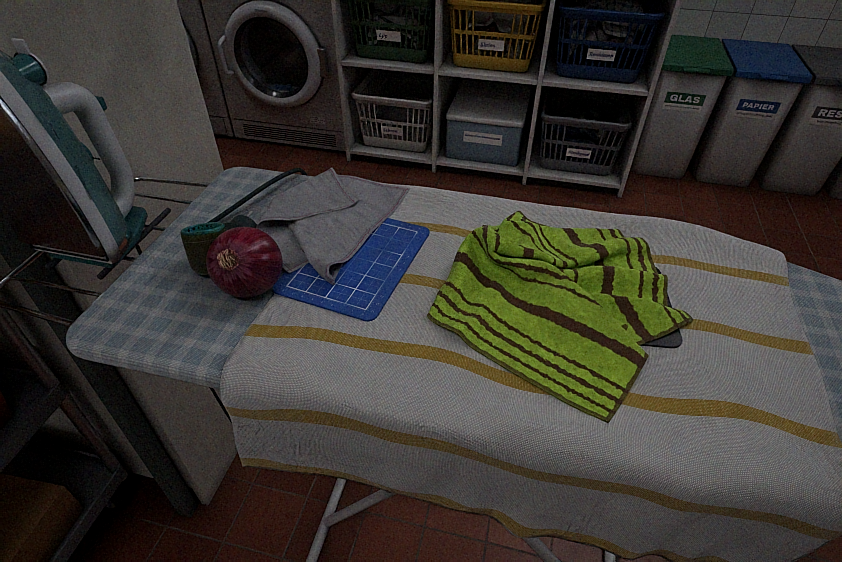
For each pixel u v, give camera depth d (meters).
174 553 1.245
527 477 0.495
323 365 0.532
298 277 0.632
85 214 0.608
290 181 0.792
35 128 0.549
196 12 2.298
